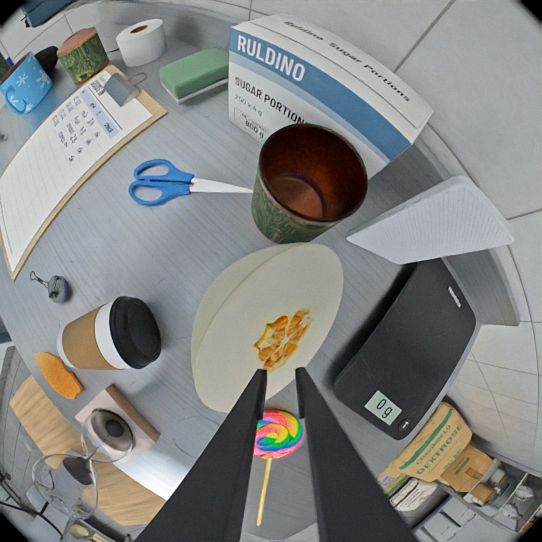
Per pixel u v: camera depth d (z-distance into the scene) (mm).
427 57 104
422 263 239
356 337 236
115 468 261
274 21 111
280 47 108
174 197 219
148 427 185
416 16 72
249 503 196
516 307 198
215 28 188
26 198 178
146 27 168
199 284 216
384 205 257
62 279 180
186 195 222
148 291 208
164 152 221
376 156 147
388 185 261
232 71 155
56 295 177
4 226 166
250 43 115
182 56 236
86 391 182
